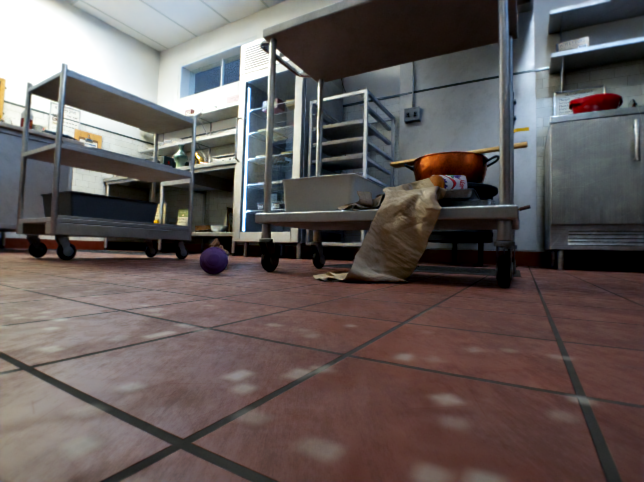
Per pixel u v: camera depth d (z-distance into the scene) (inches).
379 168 117.14
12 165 96.01
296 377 8.76
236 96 163.45
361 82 135.09
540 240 103.60
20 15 141.06
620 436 6.01
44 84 63.81
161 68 198.23
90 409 6.59
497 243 33.50
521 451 5.58
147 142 193.82
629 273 70.08
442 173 88.73
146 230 74.41
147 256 89.67
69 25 157.78
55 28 152.80
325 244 109.07
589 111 80.46
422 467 5.14
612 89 95.88
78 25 161.17
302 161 113.38
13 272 34.43
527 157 106.01
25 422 5.95
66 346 10.56
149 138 195.04
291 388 8.05
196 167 138.87
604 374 9.30
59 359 9.35
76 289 23.65
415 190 38.08
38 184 101.70
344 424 6.43
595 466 5.14
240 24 168.63
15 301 17.98
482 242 86.74
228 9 162.13
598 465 5.16
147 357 9.89
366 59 53.71
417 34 46.90
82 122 164.29
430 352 11.26
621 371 9.54
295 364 9.76
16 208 97.03
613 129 73.94
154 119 81.91
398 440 5.90
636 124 70.13
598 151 75.20
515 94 108.23
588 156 76.10
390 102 128.91
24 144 66.89
